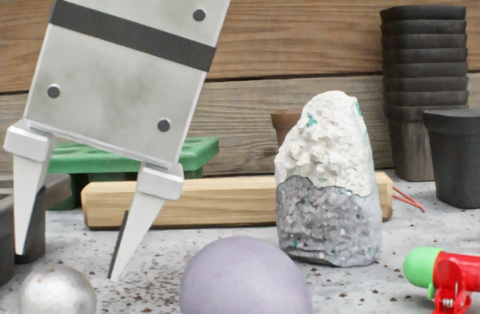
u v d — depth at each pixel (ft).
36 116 0.905
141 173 0.956
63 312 0.980
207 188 1.793
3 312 1.182
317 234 1.395
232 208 1.793
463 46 2.282
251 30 2.623
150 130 0.932
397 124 2.395
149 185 0.959
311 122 1.429
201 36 0.910
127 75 0.909
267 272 0.882
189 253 1.574
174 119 0.933
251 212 1.792
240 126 2.682
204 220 1.803
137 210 0.980
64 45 0.887
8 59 2.644
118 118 0.921
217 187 1.792
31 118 0.904
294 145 1.436
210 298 0.881
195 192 1.793
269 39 2.628
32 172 0.945
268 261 0.902
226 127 2.683
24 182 0.947
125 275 1.412
